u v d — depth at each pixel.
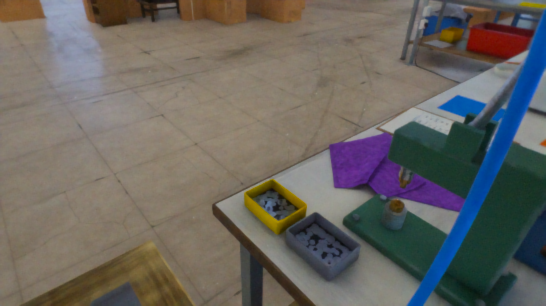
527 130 0.999
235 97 2.973
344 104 2.889
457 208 0.700
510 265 0.585
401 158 0.538
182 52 4.052
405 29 5.249
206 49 4.173
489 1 3.077
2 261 1.469
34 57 3.798
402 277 0.561
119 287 0.481
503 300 0.509
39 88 3.065
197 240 1.587
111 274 0.499
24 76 3.306
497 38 3.292
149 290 0.478
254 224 0.658
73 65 3.598
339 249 0.593
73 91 3.022
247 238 0.628
